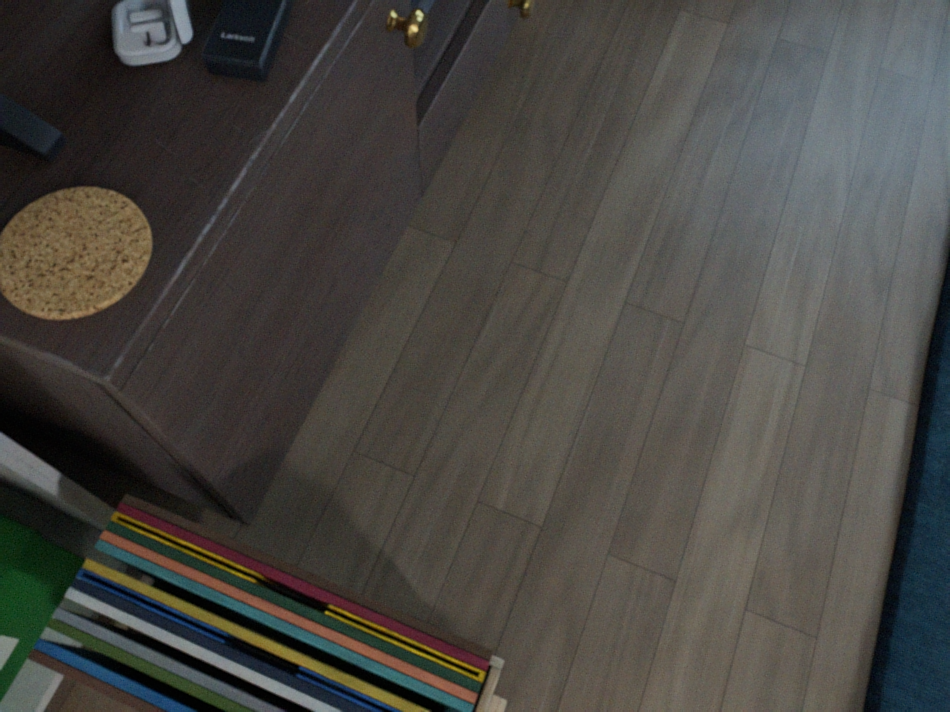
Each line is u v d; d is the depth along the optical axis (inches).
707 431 40.11
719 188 46.49
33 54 23.82
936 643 35.55
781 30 51.93
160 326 20.84
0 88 23.24
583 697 34.79
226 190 21.85
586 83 49.72
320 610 25.25
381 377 41.05
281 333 28.79
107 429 25.67
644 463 39.34
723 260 44.40
